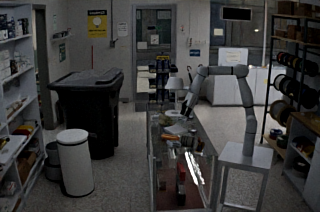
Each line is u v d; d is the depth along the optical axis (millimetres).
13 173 2577
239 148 2365
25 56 3007
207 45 6114
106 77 3446
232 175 3427
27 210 2651
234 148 2367
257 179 3308
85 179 2956
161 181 2328
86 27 5807
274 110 4016
